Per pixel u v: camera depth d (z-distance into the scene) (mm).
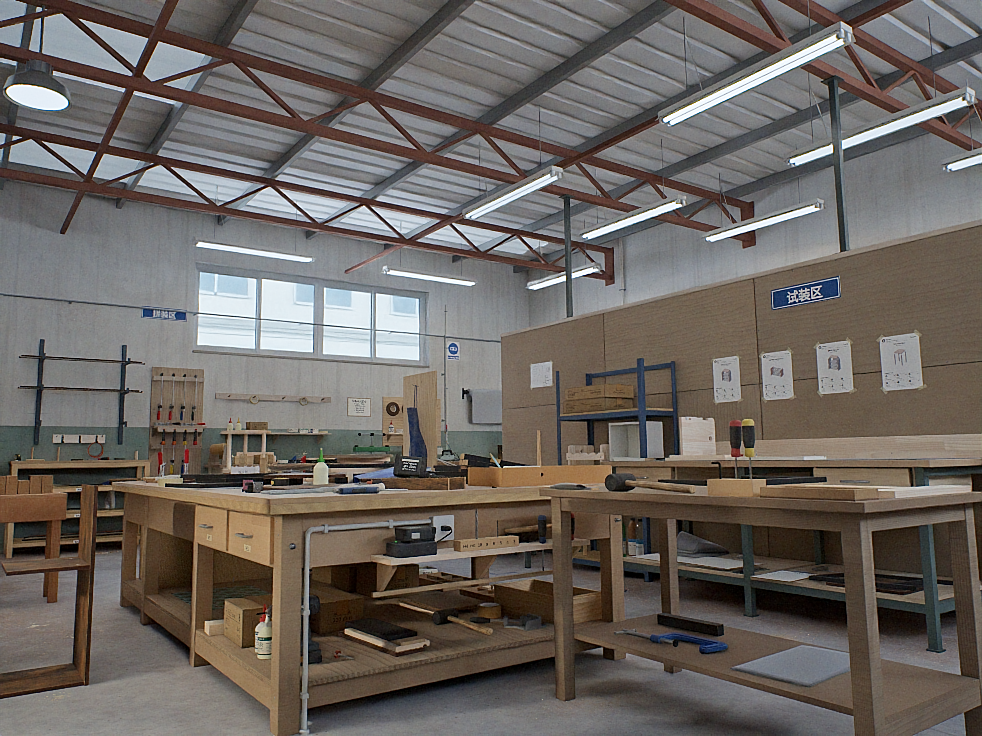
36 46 5043
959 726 2307
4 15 4724
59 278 7593
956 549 2116
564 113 6182
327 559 2436
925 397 3987
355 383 9353
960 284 3880
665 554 2971
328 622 3006
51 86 4168
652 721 2385
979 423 3769
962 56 5142
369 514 2537
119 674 2995
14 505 4478
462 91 5737
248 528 2577
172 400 7980
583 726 2349
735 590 4662
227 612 2956
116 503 7675
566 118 6230
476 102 5968
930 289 3999
